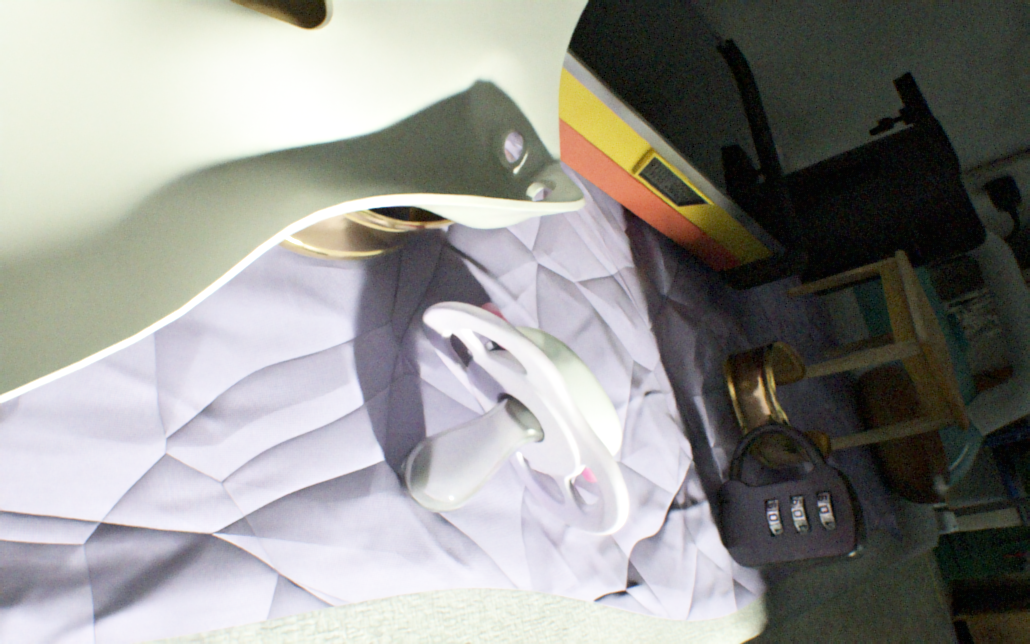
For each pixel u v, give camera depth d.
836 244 0.449
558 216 0.222
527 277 0.193
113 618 0.085
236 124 0.096
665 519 0.204
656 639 0.180
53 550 0.082
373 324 0.139
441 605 0.128
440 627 0.126
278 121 0.098
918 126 0.438
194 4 0.093
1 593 0.076
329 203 0.098
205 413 0.104
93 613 0.083
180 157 0.095
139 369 0.099
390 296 0.146
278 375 0.117
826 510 0.212
